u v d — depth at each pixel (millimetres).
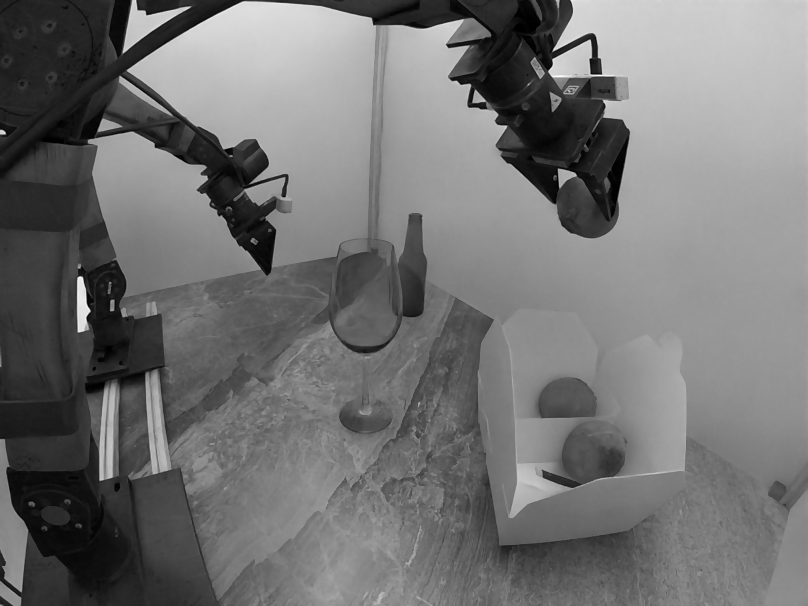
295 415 479
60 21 90
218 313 716
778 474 316
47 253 127
